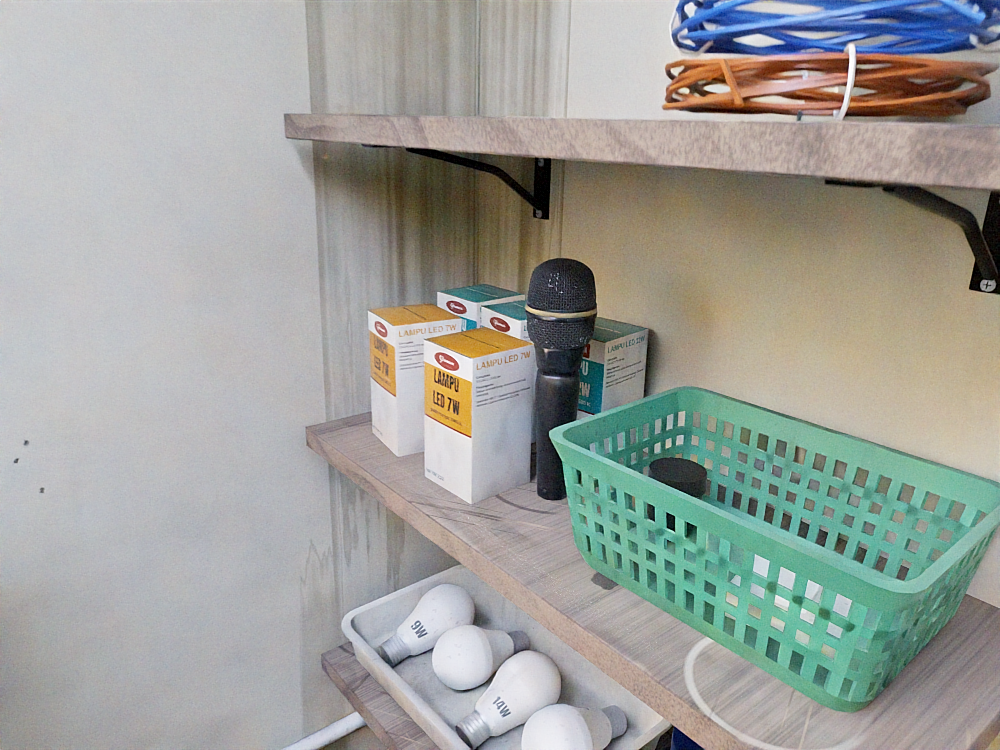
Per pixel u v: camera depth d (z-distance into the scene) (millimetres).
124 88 559
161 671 704
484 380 545
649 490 417
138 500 648
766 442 571
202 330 644
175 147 592
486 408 553
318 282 700
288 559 760
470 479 564
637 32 593
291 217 667
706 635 430
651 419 542
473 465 561
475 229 798
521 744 638
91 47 540
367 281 732
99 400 606
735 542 384
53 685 644
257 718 788
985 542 404
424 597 796
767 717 372
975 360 447
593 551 480
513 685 679
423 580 845
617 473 432
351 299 726
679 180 589
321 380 729
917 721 372
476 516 555
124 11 546
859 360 503
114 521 640
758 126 291
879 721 371
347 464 648
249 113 621
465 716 708
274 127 636
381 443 675
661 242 614
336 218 694
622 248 648
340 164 683
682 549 416
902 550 460
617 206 643
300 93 643
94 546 635
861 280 491
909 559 458
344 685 754
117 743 696
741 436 588
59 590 626
